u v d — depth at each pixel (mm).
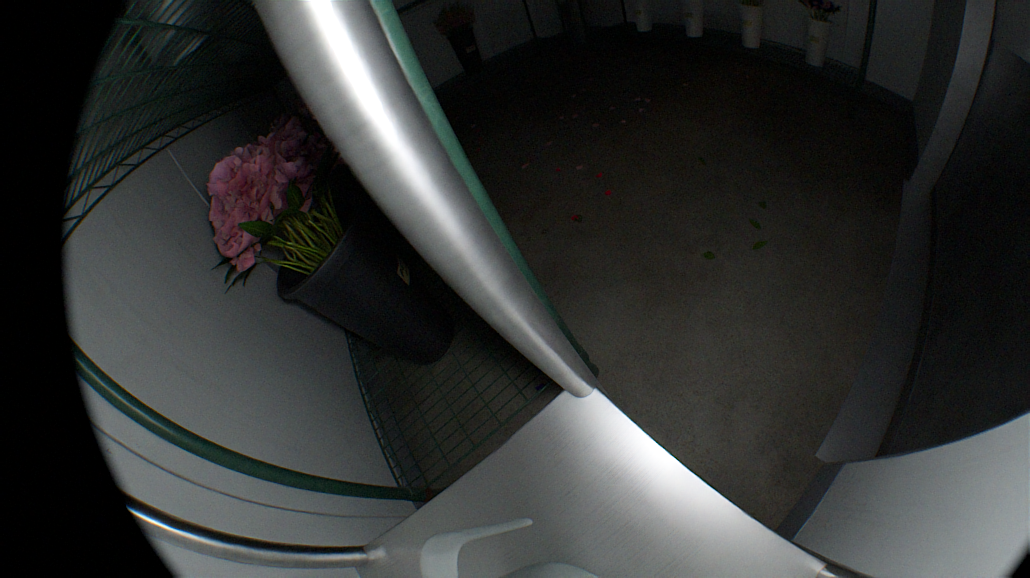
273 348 348
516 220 960
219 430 130
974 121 346
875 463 234
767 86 1261
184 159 213
